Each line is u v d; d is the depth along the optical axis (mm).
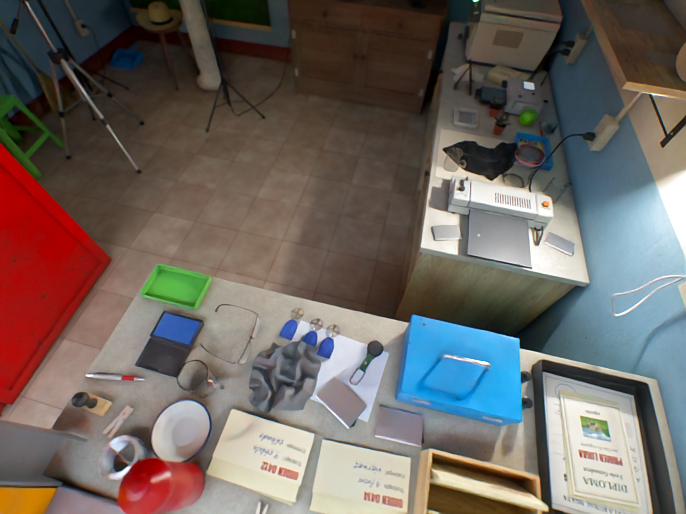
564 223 1322
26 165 2302
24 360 1600
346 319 888
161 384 781
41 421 1538
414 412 768
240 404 764
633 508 670
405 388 710
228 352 829
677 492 692
